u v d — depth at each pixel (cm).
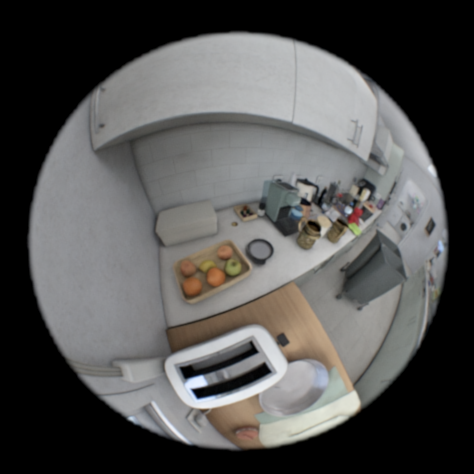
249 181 77.1
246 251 61.3
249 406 15.8
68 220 7.7
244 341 20.1
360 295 94.3
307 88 16.1
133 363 9.2
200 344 20.0
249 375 18.0
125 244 29.6
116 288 19.7
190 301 40.2
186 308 42.1
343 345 80.0
